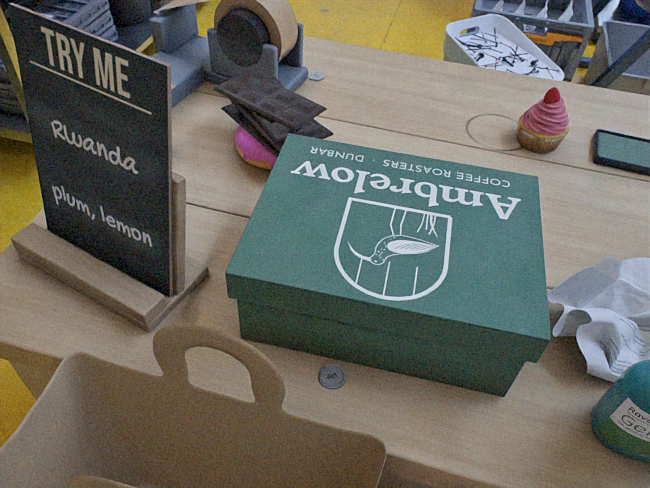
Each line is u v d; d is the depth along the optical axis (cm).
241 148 67.9
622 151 74.2
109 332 52.0
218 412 46.0
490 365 46.3
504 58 172.6
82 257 54.2
